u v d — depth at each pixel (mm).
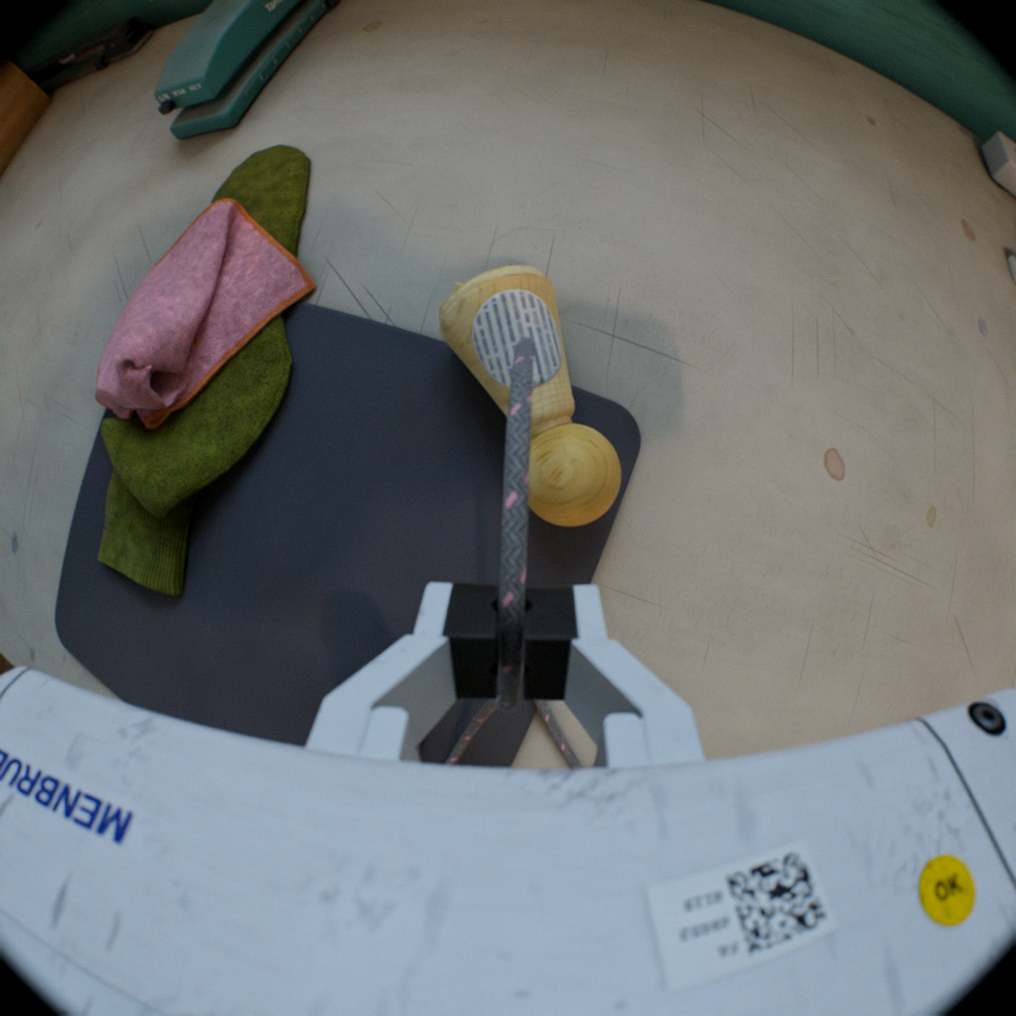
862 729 198
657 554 213
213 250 212
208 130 248
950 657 196
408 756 64
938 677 195
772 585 208
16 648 236
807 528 209
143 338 181
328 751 58
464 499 217
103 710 51
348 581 218
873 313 214
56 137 290
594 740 80
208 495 226
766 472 213
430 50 248
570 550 213
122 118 275
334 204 239
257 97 256
